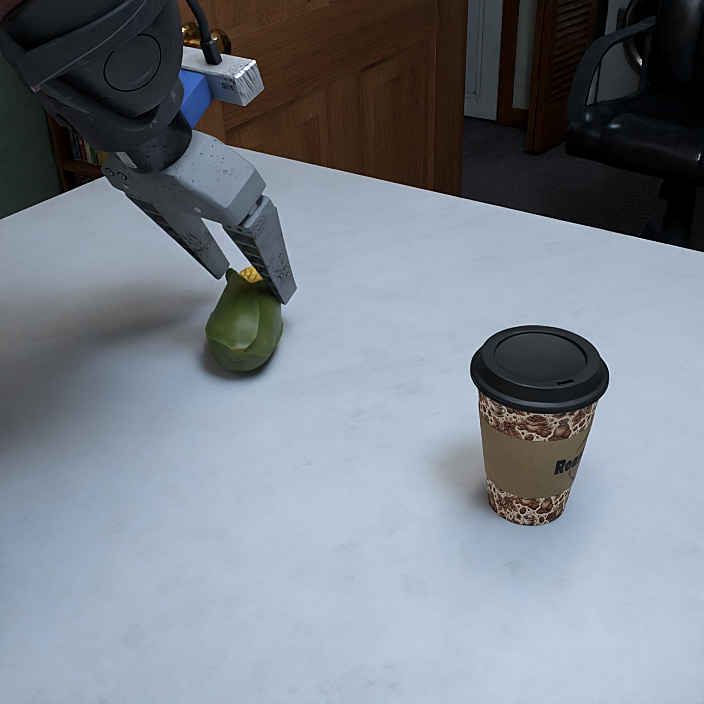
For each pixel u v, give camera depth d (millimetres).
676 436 654
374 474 629
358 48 1717
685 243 2461
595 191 3231
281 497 611
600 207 3108
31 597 541
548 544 565
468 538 572
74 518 600
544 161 3505
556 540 568
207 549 571
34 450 664
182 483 627
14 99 2425
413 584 540
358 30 1700
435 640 504
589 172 3391
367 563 556
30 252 958
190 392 723
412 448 652
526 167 3457
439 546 567
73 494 621
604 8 4229
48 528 592
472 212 1011
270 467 639
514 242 941
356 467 636
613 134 2195
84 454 658
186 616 525
